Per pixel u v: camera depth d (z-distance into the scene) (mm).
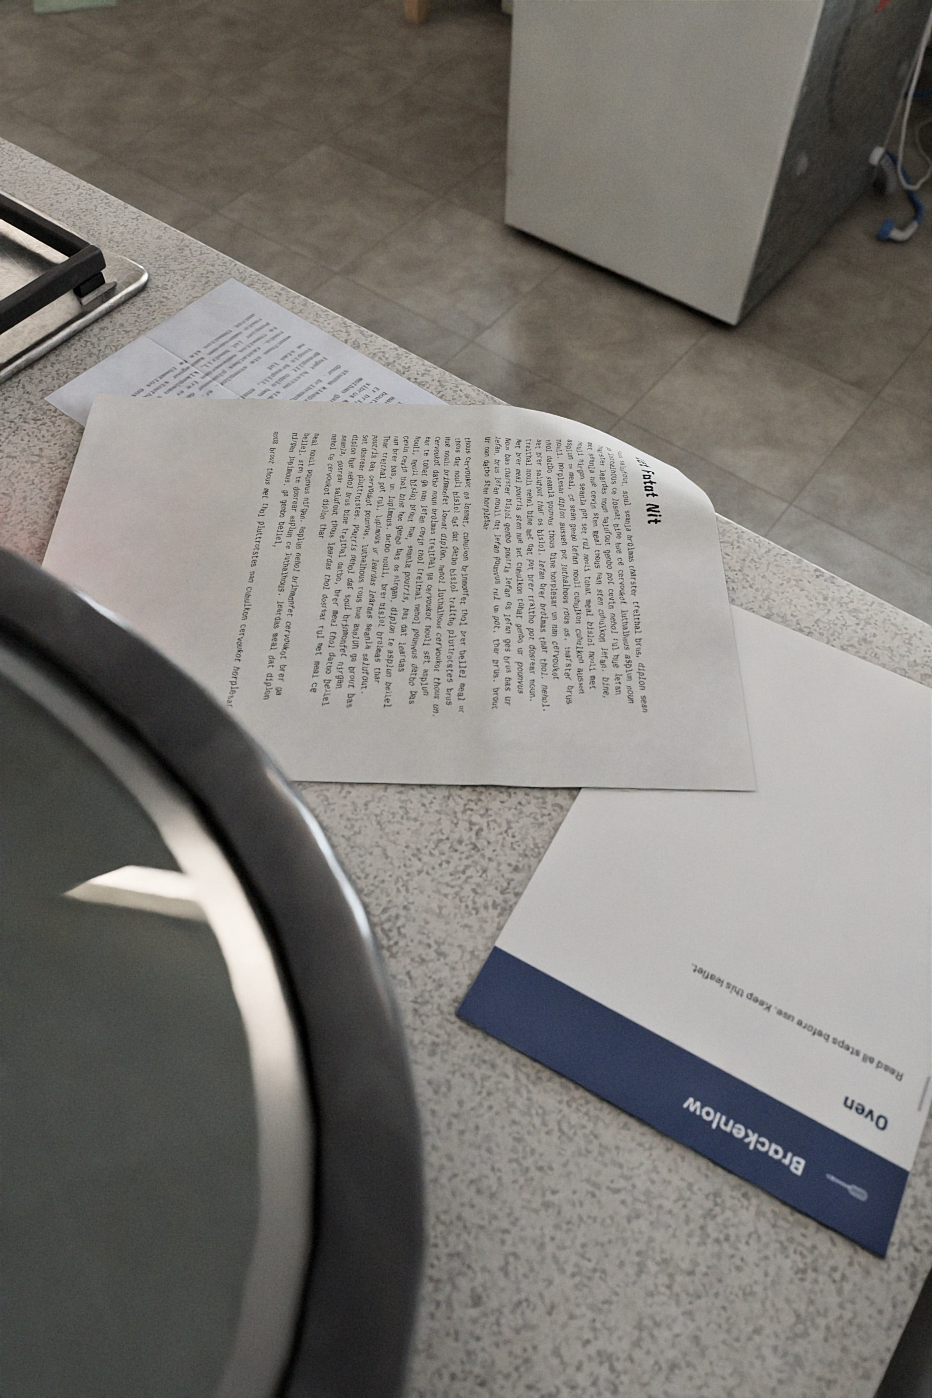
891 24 1741
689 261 1891
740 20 1552
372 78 2439
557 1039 345
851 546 1668
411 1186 167
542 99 1852
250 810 202
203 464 487
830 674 426
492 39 2548
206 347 533
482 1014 349
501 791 396
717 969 358
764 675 426
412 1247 162
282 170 2226
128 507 472
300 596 445
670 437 1798
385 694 419
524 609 443
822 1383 295
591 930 365
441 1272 308
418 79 2440
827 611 446
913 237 2127
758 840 385
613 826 387
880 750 407
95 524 466
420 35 2554
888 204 2189
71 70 2439
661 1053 343
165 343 534
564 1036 345
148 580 449
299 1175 170
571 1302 305
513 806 393
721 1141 328
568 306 1989
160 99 2375
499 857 381
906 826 389
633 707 416
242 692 418
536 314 1974
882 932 366
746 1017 350
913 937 366
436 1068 340
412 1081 178
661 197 1838
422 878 376
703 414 1830
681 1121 331
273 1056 180
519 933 364
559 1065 340
